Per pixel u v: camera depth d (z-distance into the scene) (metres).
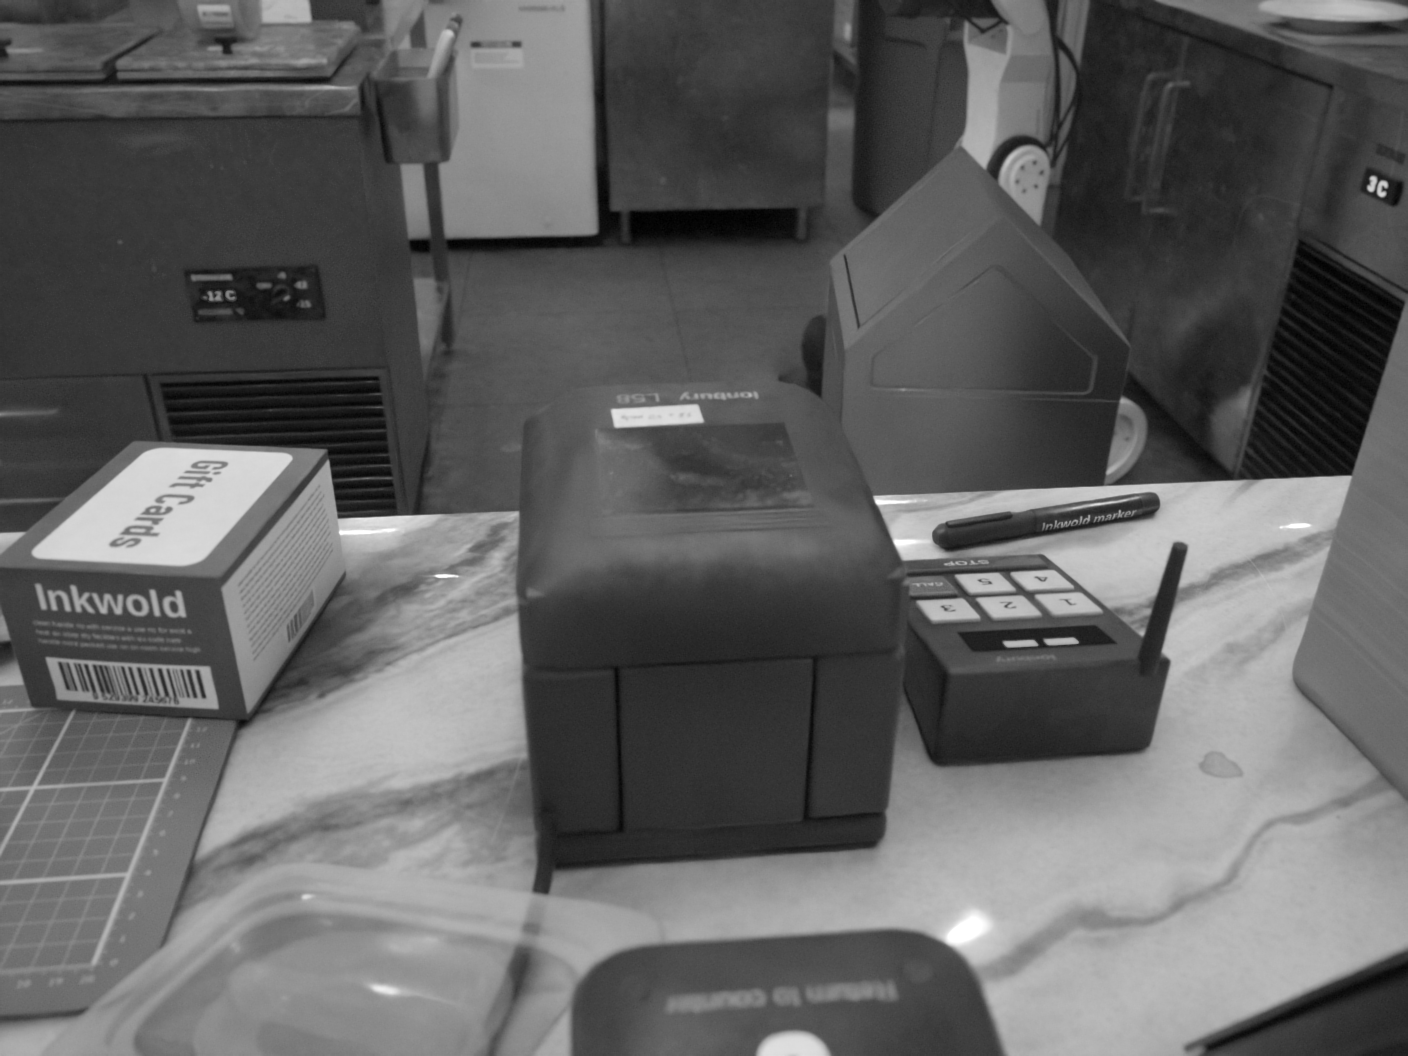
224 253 1.886
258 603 0.516
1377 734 0.499
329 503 0.592
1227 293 2.397
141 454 0.581
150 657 0.505
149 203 1.837
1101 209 2.951
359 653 0.565
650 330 3.382
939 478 1.387
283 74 1.805
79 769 0.491
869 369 1.326
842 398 1.343
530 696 0.410
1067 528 0.669
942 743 0.495
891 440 1.366
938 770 0.500
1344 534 0.509
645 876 0.449
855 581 0.403
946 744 0.495
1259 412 2.326
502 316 3.463
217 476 0.560
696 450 0.453
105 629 0.500
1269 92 2.222
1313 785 0.494
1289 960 0.419
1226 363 2.412
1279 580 0.625
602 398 0.493
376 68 1.889
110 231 1.852
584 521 0.409
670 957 0.304
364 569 0.627
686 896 0.441
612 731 0.421
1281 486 0.712
